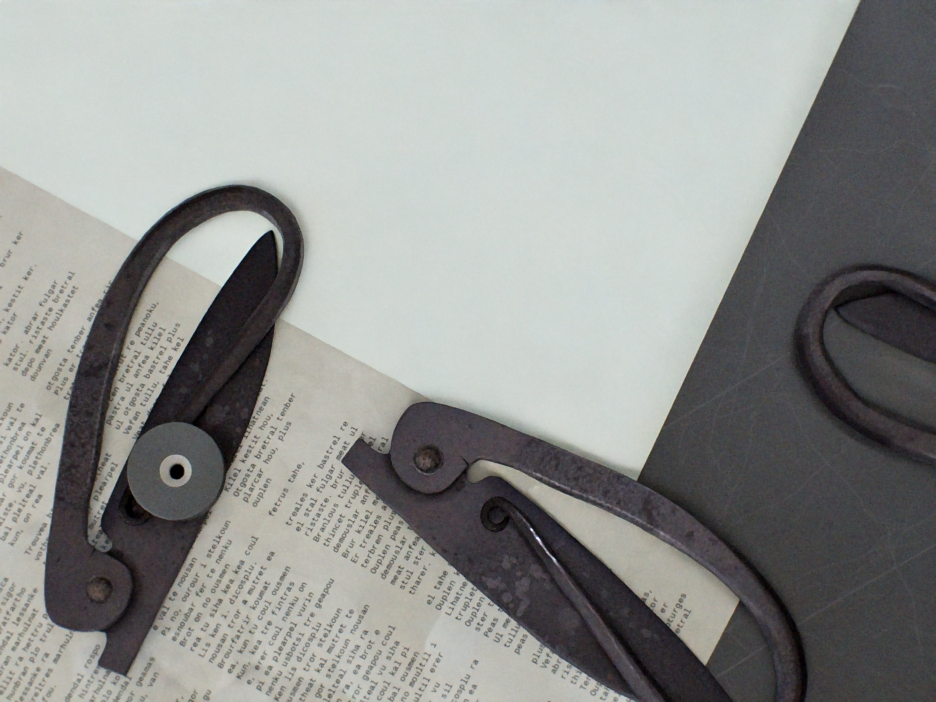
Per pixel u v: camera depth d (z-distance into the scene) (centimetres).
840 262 62.4
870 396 61.4
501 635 60.2
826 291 61.2
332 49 64.9
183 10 65.4
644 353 62.0
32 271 63.6
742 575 59.6
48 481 62.0
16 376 62.9
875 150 63.2
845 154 63.2
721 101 63.8
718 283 62.4
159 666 60.5
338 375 62.3
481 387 62.1
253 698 60.2
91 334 62.4
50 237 63.9
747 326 62.1
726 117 63.7
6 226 64.0
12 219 64.1
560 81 64.2
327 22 65.1
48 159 64.5
